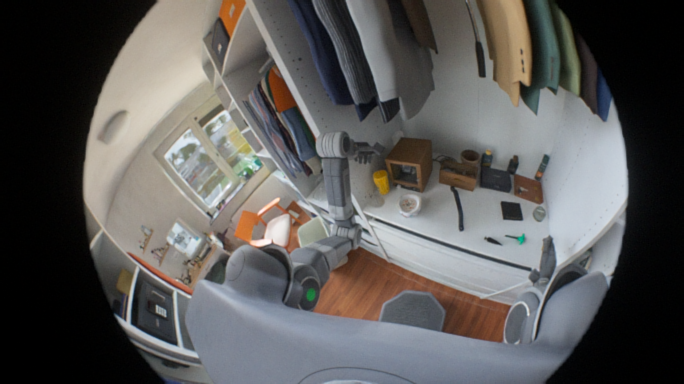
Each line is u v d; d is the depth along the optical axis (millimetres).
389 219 706
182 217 1220
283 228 1609
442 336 70
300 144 760
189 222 1314
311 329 71
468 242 488
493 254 406
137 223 551
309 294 206
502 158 611
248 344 58
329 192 403
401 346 55
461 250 575
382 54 228
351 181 683
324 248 332
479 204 568
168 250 986
